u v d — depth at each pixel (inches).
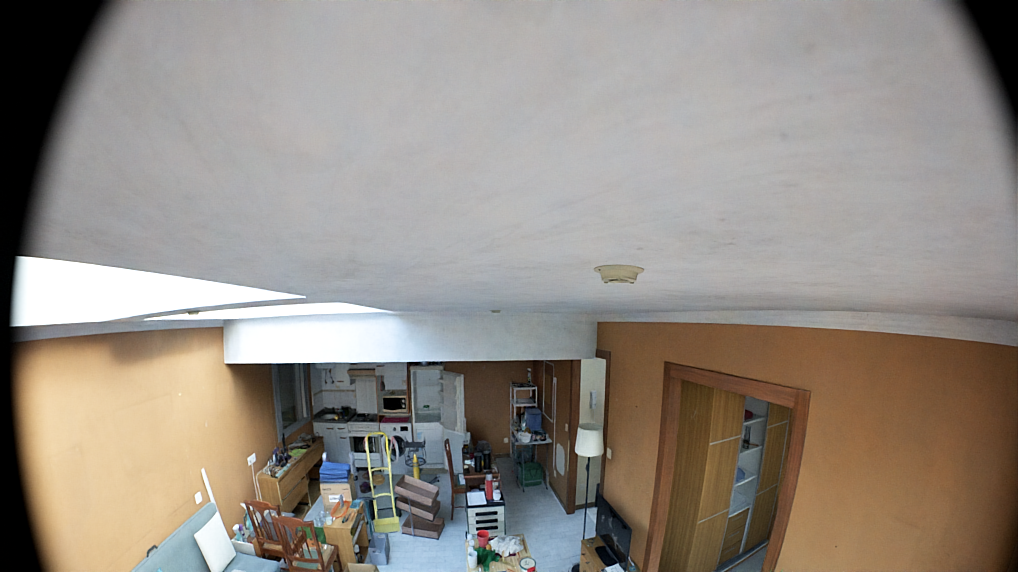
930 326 17.42
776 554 43.61
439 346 116.19
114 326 29.36
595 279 30.75
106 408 25.87
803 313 40.79
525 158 7.93
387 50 3.63
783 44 2.58
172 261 9.92
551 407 198.20
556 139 6.92
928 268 7.09
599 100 5.29
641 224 13.01
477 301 64.29
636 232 14.28
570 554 133.21
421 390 220.40
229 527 80.37
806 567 36.30
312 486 161.90
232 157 4.76
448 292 45.08
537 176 9.07
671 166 7.57
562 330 128.48
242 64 2.53
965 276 5.03
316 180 7.53
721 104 4.56
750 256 15.41
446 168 8.31
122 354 33.33
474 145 7.16
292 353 100.01
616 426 115.62
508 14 3.29
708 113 4.97
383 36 3.31
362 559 112.71
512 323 122.89
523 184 9.67
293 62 3.10
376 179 8.38
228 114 3.38
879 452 25.98
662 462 85.86
